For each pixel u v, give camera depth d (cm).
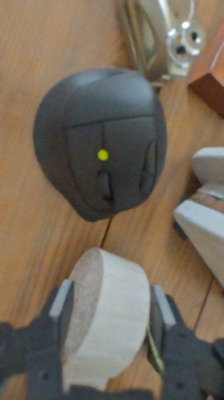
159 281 21.0
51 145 14.6
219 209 14.8
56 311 10.9
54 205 16.9
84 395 7.0
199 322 23.5
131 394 7.2
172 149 19.6
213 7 19.1
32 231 16.6
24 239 16.5
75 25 15.7
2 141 15.2
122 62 17.2
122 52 17.1
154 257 20.5
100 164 12.4
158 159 11.5
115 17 16.6
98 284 12.9
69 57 15.9
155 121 10.9
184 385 6.9
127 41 16.7
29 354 8.3
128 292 13.0
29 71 15.2
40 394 6.4
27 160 15.9
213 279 23.4
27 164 15.9
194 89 19.2
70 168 13.9
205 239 15.6
